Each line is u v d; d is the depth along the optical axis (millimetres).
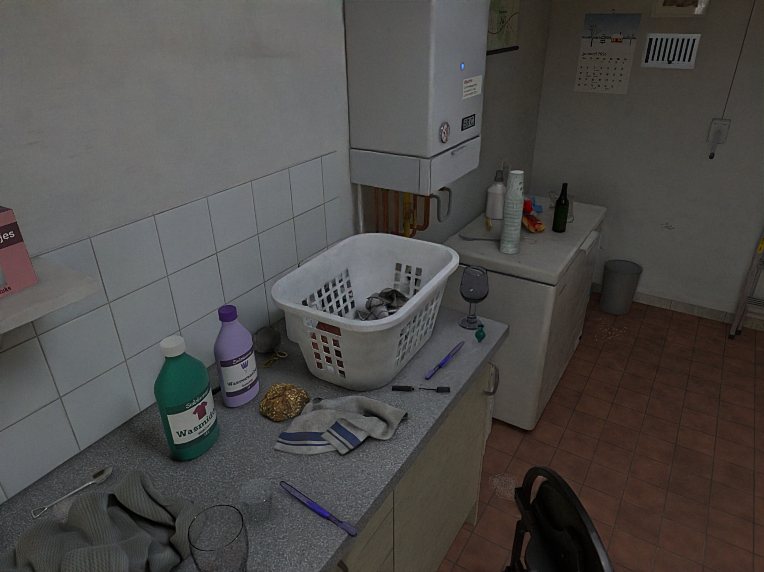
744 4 2657
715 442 2398
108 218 1087
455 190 2560
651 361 2950
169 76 1127
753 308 3191
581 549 1237
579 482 2207
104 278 1105
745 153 2902
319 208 1672
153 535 938
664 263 3359
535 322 2174
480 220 2551
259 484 1071
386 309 1523
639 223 3342
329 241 1761
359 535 1112
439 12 1434
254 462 1124
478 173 2761
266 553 935
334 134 1655
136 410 1256
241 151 1348
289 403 1247
